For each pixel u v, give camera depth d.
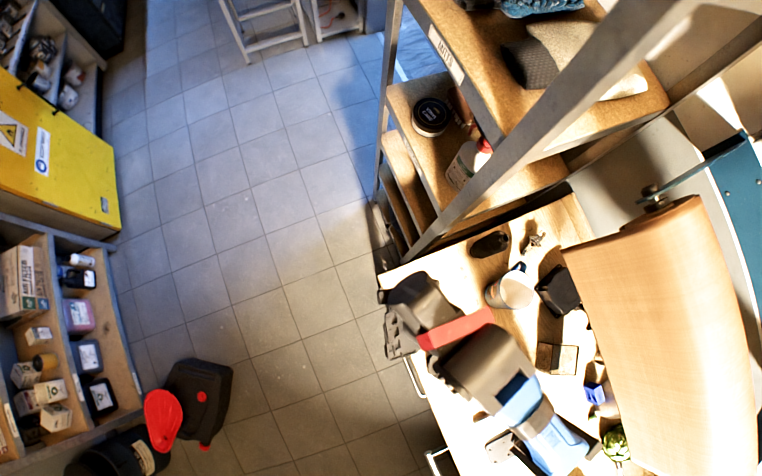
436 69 1.954
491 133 0.409
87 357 1.211
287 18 1.996
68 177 1.177
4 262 0.870
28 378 0.842
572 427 0.359
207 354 1.502
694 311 0.275
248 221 1.667
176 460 1.354
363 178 1.757
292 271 1.625
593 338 0.766
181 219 1.645
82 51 1.560
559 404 0.724
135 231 1.612
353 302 1.610
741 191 0.361
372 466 1.431
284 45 1.937
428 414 1.507
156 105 1.795
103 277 1.409
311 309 1.590
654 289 0.321
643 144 0.546
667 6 0.130
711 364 0.258
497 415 0.279
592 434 0.707
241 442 1.413
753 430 0.220
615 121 0.402
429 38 0.454
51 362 0.897
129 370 1.322
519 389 0.284
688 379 0.286
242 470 1.378
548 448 0.297
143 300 1.533
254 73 1.876
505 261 0.798
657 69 0.443
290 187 1.722
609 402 0.678
